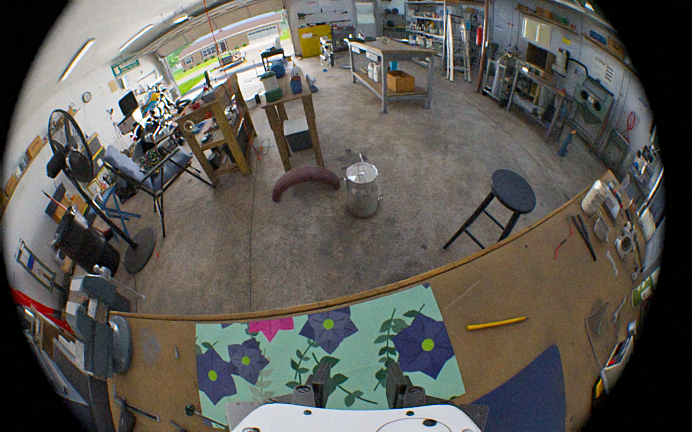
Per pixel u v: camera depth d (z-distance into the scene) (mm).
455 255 1242
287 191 1823
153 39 3536
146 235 1662
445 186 1637
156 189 1493
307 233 1518
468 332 259
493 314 264
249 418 51
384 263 1295
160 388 211
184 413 185
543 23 1557
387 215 1530
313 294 1222
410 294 323
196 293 1273
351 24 5672
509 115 2443
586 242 263
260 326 315
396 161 1904
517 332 227
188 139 1601
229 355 279
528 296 260
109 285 282
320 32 5462
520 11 1968
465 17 4476
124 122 2106
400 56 1985
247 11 4444
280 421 52
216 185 2039
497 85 2479
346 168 1918
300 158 2109
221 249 1509
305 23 5420
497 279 303
